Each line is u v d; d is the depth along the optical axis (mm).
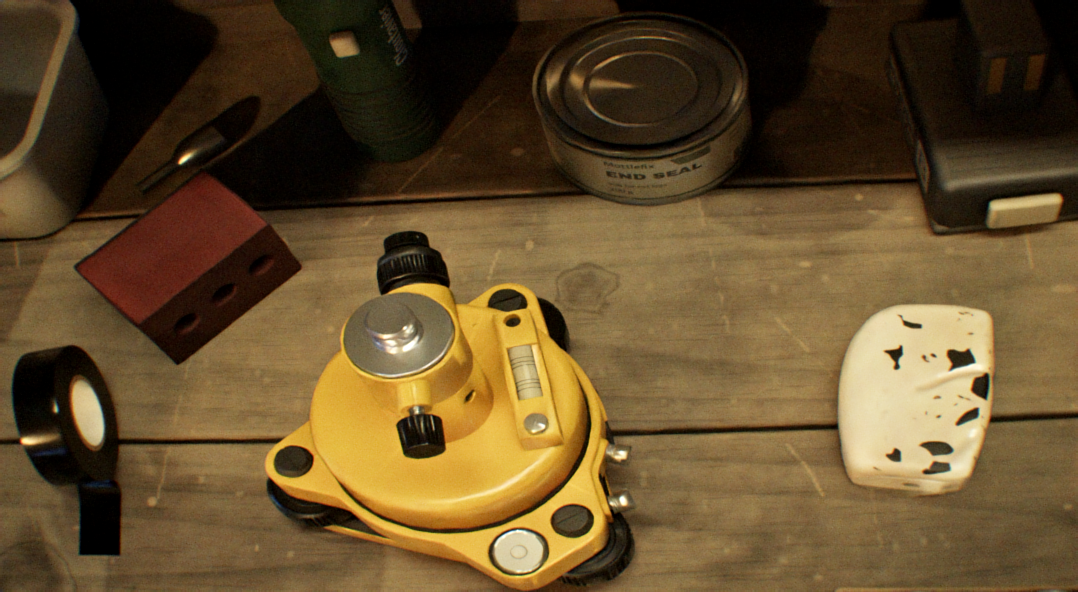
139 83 779
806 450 620
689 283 669
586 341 661
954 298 646
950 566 584
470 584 611
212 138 730
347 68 649
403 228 706
